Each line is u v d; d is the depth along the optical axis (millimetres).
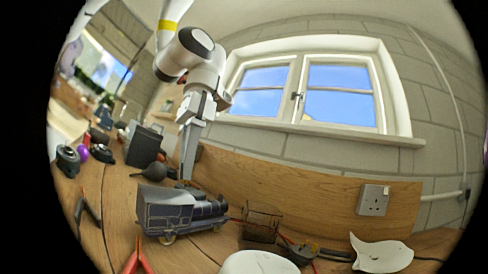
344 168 367
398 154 293
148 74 1790
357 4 558
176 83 1117
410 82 334
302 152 445
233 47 1037
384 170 300
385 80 524
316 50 812
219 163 505
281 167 404
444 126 184
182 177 194
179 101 995
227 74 1027
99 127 277
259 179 415
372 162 330
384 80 527
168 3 161
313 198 328
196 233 166
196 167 549
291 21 888
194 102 211
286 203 350
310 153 433
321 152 419
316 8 766
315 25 741
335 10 714
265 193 388
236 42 1068
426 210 138
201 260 101
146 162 320
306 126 430
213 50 253
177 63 223
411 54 356
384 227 193
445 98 192
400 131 380
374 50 589
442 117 198
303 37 744
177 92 1123
